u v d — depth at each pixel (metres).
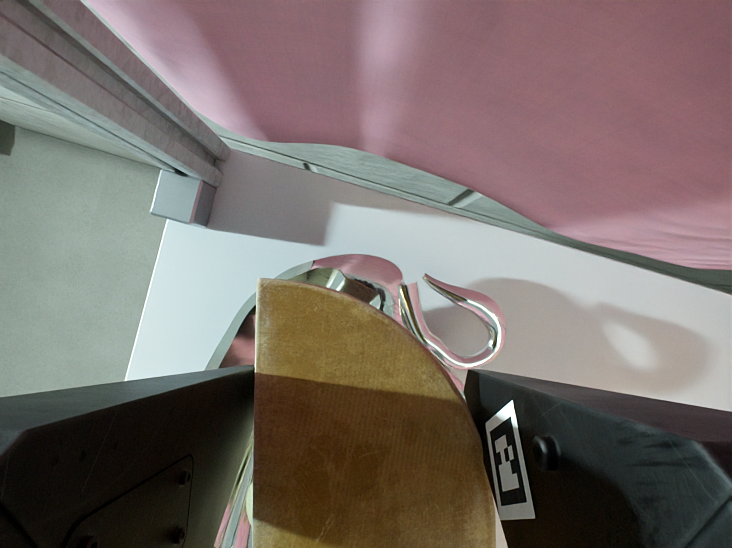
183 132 0.204
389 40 0.132
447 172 0.255
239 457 0.104
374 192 0.269
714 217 0.167
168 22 0.136
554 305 0.281
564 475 0.064
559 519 0.066
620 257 0.533
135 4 0.129
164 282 0.261
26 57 0.102
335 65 0.157
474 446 0.109
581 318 0.283
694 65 0.099
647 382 0.289
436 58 0.134
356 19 0.125
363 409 0.107
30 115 0.763
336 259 0.229
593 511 0.056
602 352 0.286
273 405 0.105
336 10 0.123
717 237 0.194
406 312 0.232
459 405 0.110
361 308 0.113
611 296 0.284
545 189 0.216
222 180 0.261
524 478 0.080
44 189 1.043
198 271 0.263
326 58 0.153
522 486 0.081
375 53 0.142
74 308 1.061
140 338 0.262
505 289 0.278
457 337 0.277
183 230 0.261
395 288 0.232
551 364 0.283
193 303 0.263
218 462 0.089
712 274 0.481
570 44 0.107
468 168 0.234
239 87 0.182
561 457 0.065
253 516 0.099
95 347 1.069
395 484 0.104
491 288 0.278
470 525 0.105
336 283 0.237
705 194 0.152
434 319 0.276
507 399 0.091
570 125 0.147
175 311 0.263
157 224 1.068
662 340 0.288
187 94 0.219
